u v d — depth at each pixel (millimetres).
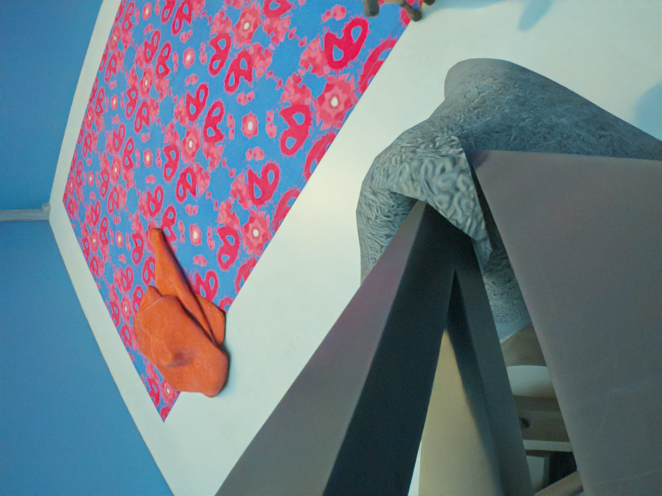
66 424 602
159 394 601
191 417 551
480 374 55
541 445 142
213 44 458
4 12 559
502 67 119
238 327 465
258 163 423
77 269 783
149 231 574
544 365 194
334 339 52
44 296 748
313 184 382
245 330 458
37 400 600
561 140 82
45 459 542
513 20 262
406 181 67
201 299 499
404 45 314
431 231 65
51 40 644
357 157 350
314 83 371
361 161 348
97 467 581
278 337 426
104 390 687
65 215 809
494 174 54
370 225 83
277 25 394
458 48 288
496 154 59
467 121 81
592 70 235
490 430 51
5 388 580
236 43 433
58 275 803
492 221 66
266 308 433
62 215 822
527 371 198
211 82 464
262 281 434
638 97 220
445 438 56
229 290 468
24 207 842
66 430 595
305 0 370
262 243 428
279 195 408
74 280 800
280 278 417
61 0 607
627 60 221
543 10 249
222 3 445
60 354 684
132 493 583
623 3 218
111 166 643
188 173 502
